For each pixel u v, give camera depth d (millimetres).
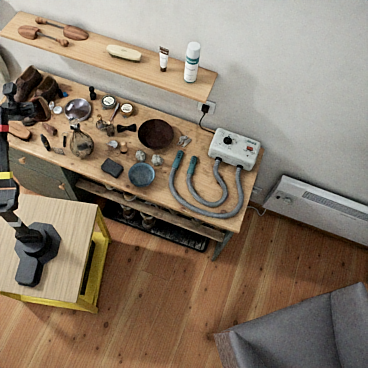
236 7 1173
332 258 2335
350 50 1150
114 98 1822
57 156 1679
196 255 2274
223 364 1668
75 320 2042
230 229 1598
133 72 1440
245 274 2245
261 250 2322
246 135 1788
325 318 1714
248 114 1641
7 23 1670
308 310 1734
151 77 1436
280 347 1615
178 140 1772
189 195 1647
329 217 2040
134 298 2126
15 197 1228
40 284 1516
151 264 2225
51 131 1703
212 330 2081
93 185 1974
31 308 2047
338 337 1610
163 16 1318
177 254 2267
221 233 1913
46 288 1511
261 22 1189
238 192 1662
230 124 1758
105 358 1966
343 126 1476
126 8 1345
